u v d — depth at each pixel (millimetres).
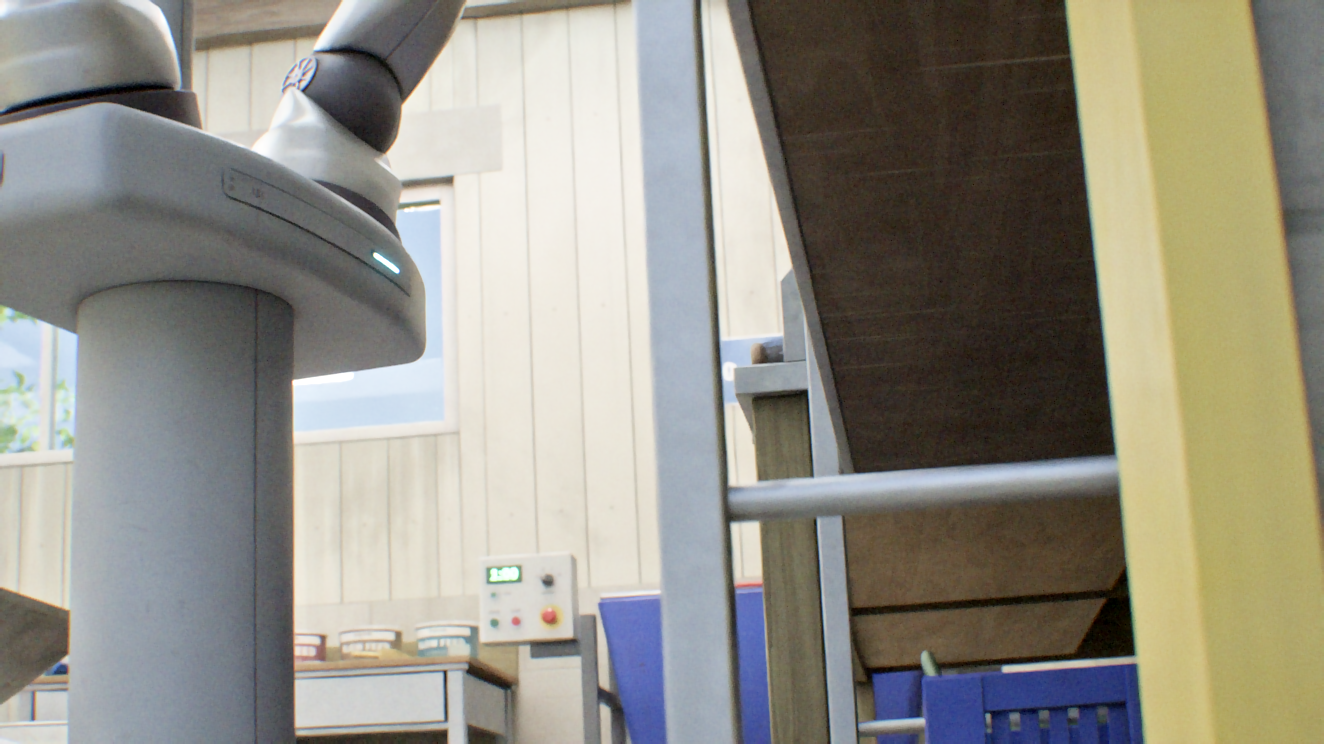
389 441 5793
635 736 4930
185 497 1435
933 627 3453
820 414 2097
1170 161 537
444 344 5894
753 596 4914
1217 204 532
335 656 5630
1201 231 531
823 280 1395
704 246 821
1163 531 573
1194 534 511
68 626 2317
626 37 6001
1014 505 2353
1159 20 548
